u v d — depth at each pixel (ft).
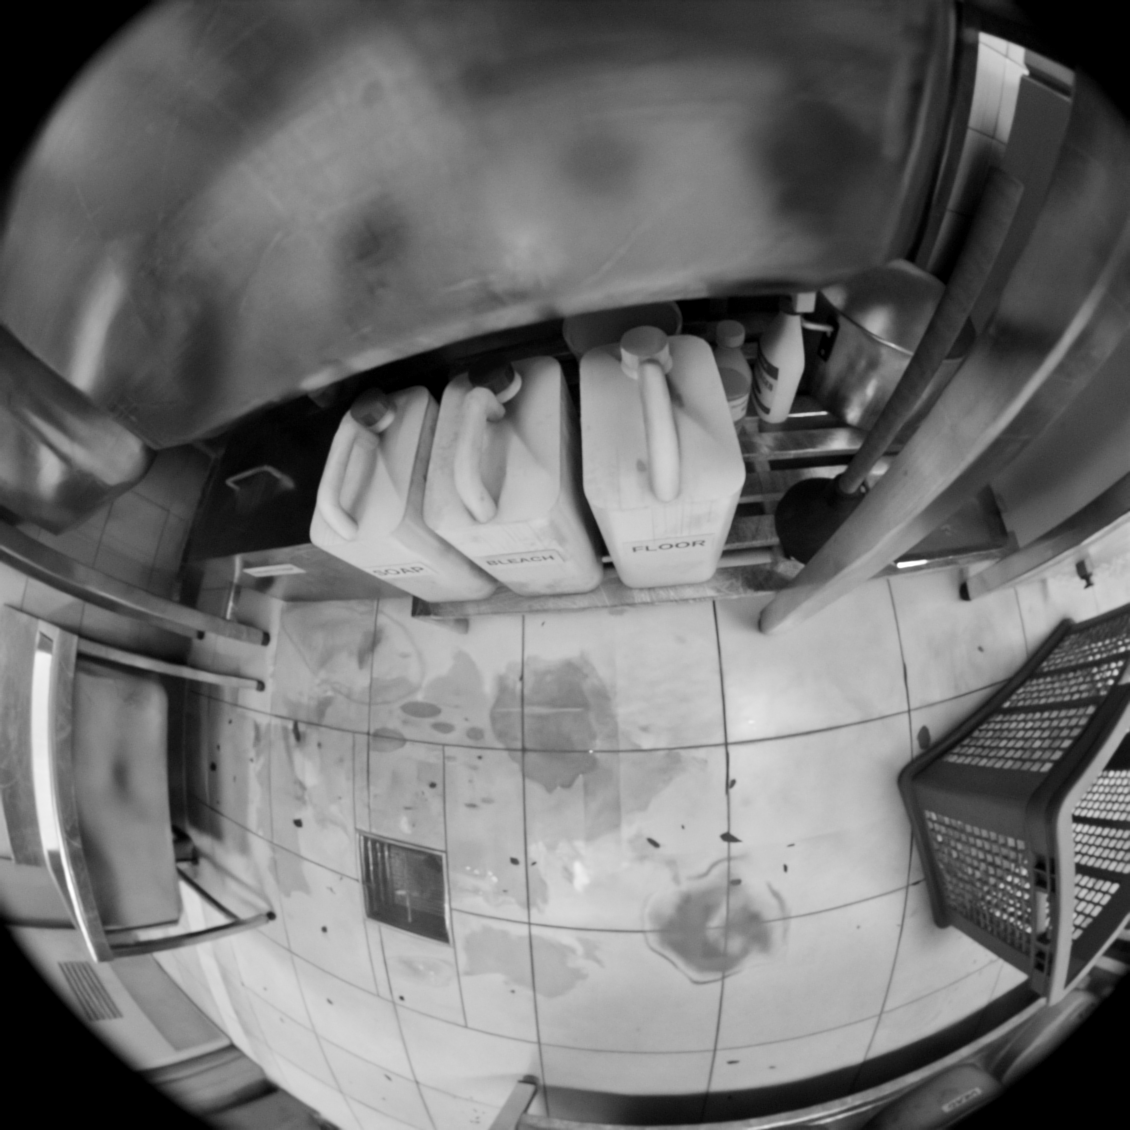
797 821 1.619
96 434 0.559
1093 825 0.618
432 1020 1.353
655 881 1.649
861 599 1.971
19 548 0.692
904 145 0.193
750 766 1.792
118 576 2.132
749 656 2.010
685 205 0.318
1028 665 1.463
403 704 2.282
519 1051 1.204
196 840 2.096
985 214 0.330
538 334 2.736
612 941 1.534
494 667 2.269
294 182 0.238
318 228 0.298
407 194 0.289
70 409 0.453
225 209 0.231
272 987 1.421
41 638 1.114
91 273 0.187
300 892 1.848
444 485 1.172
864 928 1.229
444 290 0.410
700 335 2.227
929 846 1.287
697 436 1.060
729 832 1.680
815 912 1.371
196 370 0.430
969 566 1.846
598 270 0.400
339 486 1.108
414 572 1.454
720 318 2.280
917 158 0.203
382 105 0.192
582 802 1.889
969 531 1.456
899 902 1.233
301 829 2.053
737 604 2.126
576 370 2.291
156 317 0.313
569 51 0.169
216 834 2.104
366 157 0.239
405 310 0.429
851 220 0.297
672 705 2.002
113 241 0.175
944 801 1.172
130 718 1.337
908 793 1.458
